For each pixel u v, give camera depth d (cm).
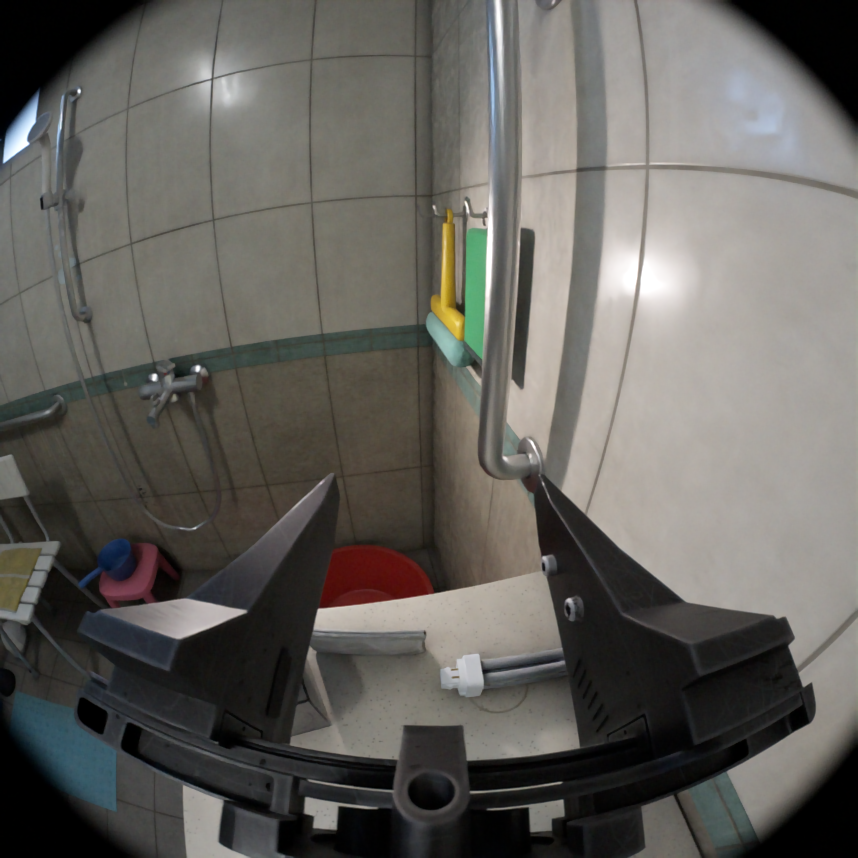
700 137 14.2
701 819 13.4
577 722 8.0
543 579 41.6
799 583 12.7
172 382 83.3
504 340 37.4
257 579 7.4
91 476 96.4
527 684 30.6
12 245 50.0
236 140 62.9
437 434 110.5
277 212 75.8
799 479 13.3
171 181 63.1
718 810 12.2
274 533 8.9
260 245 79.0
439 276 85.1
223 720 5.0
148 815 42.4
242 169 67.5
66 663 75.4
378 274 89.9
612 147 22.4
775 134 9.1
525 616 37.5
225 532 120.9
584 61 20.4
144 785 50.9
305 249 82.4
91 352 77.8
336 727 26.7
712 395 19.5
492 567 70.9
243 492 114.1
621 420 29.6
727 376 18.0
